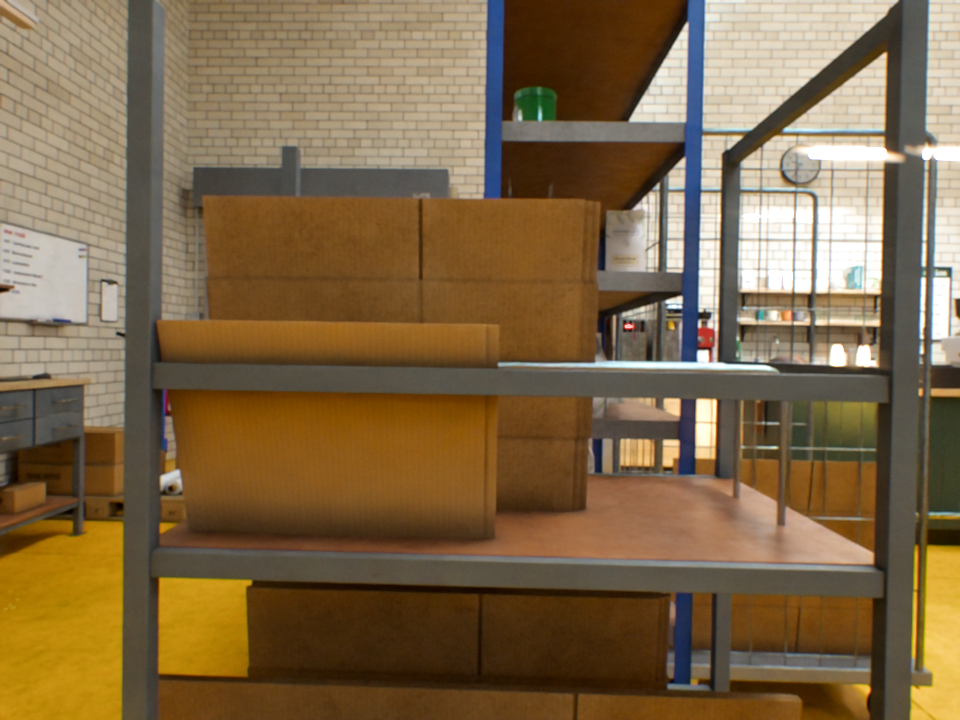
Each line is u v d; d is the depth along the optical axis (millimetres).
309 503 853
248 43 6638
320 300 964
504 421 989
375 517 854
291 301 965
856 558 802
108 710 2015
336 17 6605
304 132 6632
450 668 1143
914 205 742
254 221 944
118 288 5488
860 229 6468
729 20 6480
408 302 960
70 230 4855
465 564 769
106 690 2131
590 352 982
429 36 6578
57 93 4686
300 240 948
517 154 1594
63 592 2963
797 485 1944
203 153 6668
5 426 3223
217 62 6651
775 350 6511
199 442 830
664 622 1135
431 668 1144
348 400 805
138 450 775
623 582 764
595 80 1893
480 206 930
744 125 6490
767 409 4207
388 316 965
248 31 6636
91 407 5146
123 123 5520
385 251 946
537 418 986
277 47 6629
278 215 942
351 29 6602
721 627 1312
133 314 773
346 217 939
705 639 2026
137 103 769
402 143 6601
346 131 6618
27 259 4397
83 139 4990
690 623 1399
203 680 973
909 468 746
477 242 940
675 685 1336
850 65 856
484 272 947
